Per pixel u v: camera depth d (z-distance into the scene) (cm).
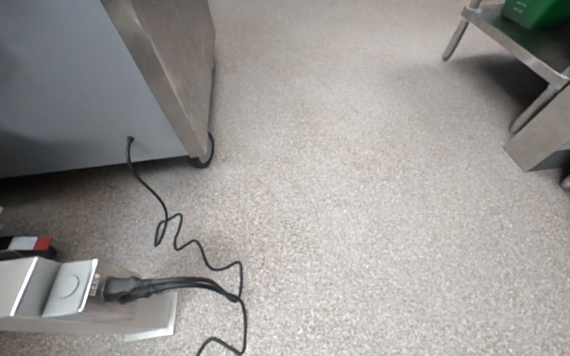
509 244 69.0
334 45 136.4
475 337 56.3
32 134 53.3
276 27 150.5
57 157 60.0
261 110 104.6
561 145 71.5
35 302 27.9
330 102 107.1
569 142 70.8
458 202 77.2
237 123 100.1
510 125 97.3
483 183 81.3
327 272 65.4
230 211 76.5
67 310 28.5
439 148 90.6
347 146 91.8
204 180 83.6
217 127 98.8
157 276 65.2
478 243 69.4
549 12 86.9
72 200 79.5
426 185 81.2
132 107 51.7
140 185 82.7
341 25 150.9
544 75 79.5
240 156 89.7
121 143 59.6
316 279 64.4
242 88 114.0
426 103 105.9
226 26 152.5
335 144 92.5
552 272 64.3
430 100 107.1
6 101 46.1
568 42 87.2
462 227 72.3
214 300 61.7
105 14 37.3
